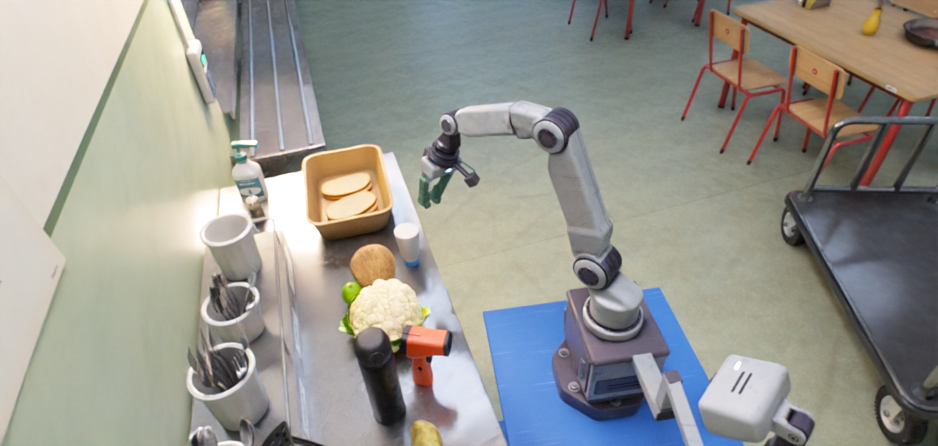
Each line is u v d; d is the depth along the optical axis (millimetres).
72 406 659
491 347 1386
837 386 2007
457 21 4956
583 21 4811
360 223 1479
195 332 1170
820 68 2467
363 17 5158
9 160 653
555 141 952
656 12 4892
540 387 1292
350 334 1208
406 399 1124
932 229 2197
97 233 832
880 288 1978
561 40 4519
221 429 989
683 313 2304
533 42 4516
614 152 3240
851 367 2064
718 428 591
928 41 2633
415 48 4542
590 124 3493
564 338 1396
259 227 1569
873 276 2024
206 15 2878
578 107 3665
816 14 3062
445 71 4182
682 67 4041
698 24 4598
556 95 3806
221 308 1077
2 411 537
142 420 830
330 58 4479
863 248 2136
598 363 1089
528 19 4909
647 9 4958
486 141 3401
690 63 4085
